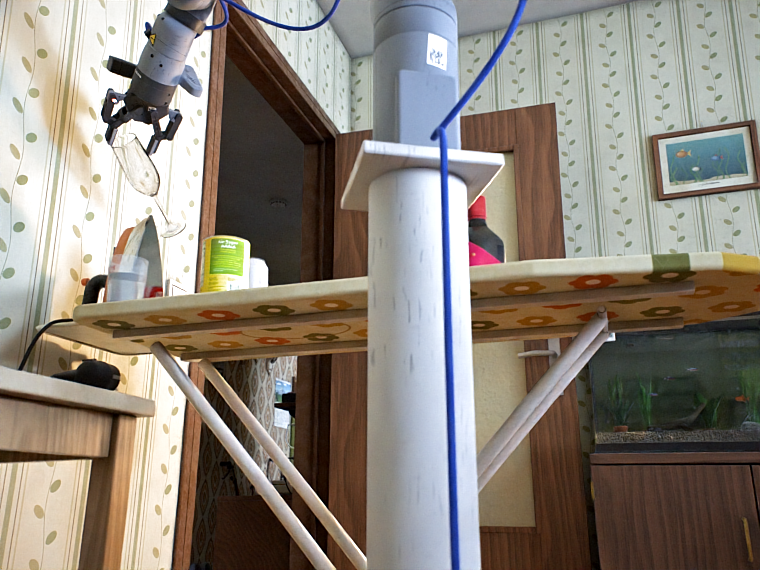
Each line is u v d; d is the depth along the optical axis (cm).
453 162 69.3
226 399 133.2
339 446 254.7
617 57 289.0
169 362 121.2
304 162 295.9
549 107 268.3
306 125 284.1
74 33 151.4
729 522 200.2
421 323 65.8
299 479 125.1
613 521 208.5
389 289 67.7
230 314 113.6
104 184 155.5
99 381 87.9
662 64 282.7
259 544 279.5
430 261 67.5
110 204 156.8
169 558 166.6
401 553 60.7
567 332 120.4
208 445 533.4
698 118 272.9
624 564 204.9
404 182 69.9
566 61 295.1
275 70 249.2
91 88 154.7
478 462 104.7
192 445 177.0
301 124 283.4
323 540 252.1
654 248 264.8
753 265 94.8
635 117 280.2
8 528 125.0
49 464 134.5
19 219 132.5
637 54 286.8
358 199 77.4
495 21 303.1
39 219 137.1
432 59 74.2
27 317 132.2
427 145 71.3
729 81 273.2
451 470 56.9
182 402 176.0
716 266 93.2
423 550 60.4
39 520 131.4
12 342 128.6
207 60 202.4
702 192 263.6
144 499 159.5
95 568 86.7
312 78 278.5
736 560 197.5
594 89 288.2
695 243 261.1
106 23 161.7
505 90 299.8
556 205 257.5
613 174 276.7
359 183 73.6
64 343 140.3
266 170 433.1
